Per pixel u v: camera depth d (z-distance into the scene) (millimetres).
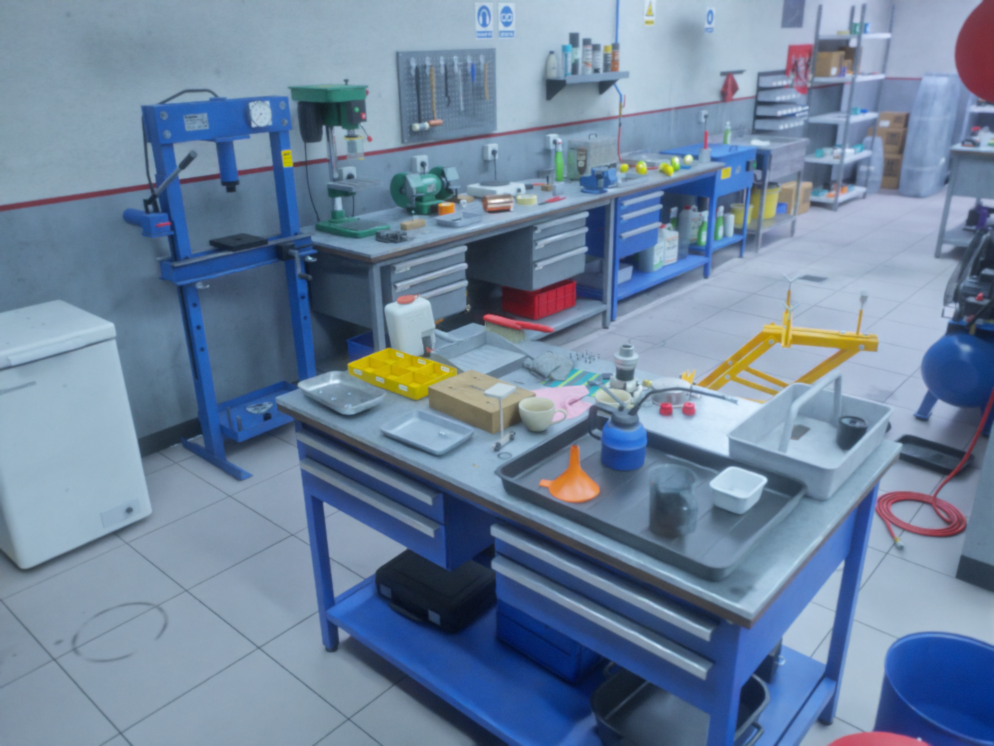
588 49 5251
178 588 2882
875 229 7788
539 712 2109
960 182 6514
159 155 3182
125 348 3594
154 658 2558
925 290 5973
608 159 5425
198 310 3441
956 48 2512
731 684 1503
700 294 5972
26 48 3024
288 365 4283
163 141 3140
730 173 6324
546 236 4576
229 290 3911
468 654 2310
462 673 2242
